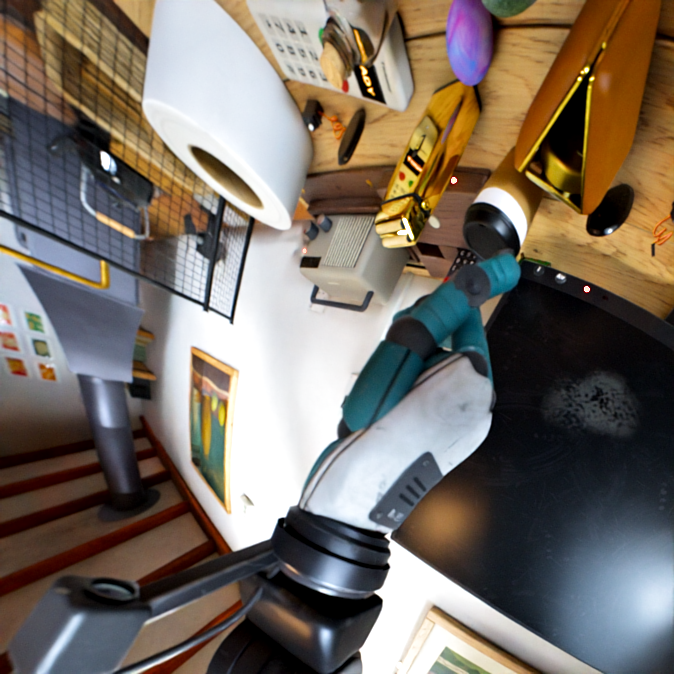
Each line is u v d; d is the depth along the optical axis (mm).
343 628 83
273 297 454
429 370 75
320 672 83
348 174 142
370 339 427
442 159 88
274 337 497
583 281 171
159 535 899
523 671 542
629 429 212
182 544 954
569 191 90
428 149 83
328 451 76
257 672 71
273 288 444
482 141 95
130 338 521
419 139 82
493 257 61
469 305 68
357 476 78
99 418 577
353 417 74
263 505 730
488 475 274
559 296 185
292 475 624
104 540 661
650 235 118
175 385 814
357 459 76
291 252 390
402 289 357
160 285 165
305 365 495
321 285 278
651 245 116
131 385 827
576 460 240
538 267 176
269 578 75
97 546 636
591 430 225
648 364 183
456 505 297
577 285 175
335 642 79
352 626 91
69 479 714
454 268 225
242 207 137
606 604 277
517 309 202
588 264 184
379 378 68
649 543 240
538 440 246
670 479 212
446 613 585
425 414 79
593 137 54
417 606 607
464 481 284
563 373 214
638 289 181
